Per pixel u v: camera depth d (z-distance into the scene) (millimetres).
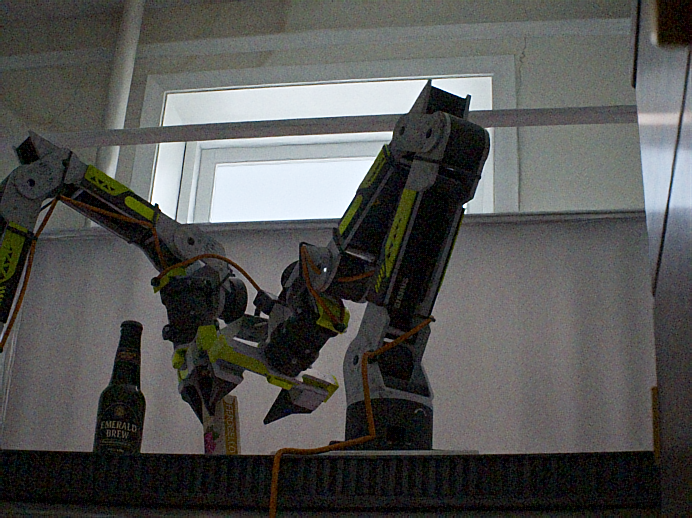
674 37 291
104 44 3429
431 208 1340
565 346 2231
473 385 2242
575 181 2967
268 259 2422
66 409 2355
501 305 2295
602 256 2307
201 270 1697
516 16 3225
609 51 3124
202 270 1695
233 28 3370
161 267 1672
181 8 3439
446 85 3197
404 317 1349
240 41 3320
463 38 3215
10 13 3498
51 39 3477
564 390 2196
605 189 2943
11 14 3503
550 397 2205
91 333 2418
